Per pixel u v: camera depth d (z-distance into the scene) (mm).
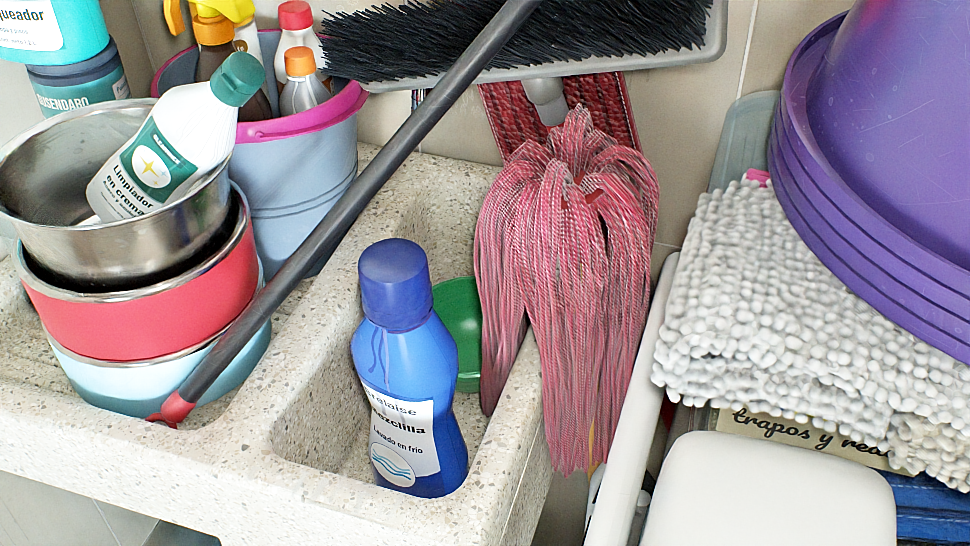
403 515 661
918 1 443
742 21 785
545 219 635
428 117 655
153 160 692
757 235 511
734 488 485
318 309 820
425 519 658
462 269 1049
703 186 912
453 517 658
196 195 681
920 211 443
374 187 675
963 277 417
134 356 722
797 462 497
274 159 809
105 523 1134
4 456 800
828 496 479
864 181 471
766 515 472
